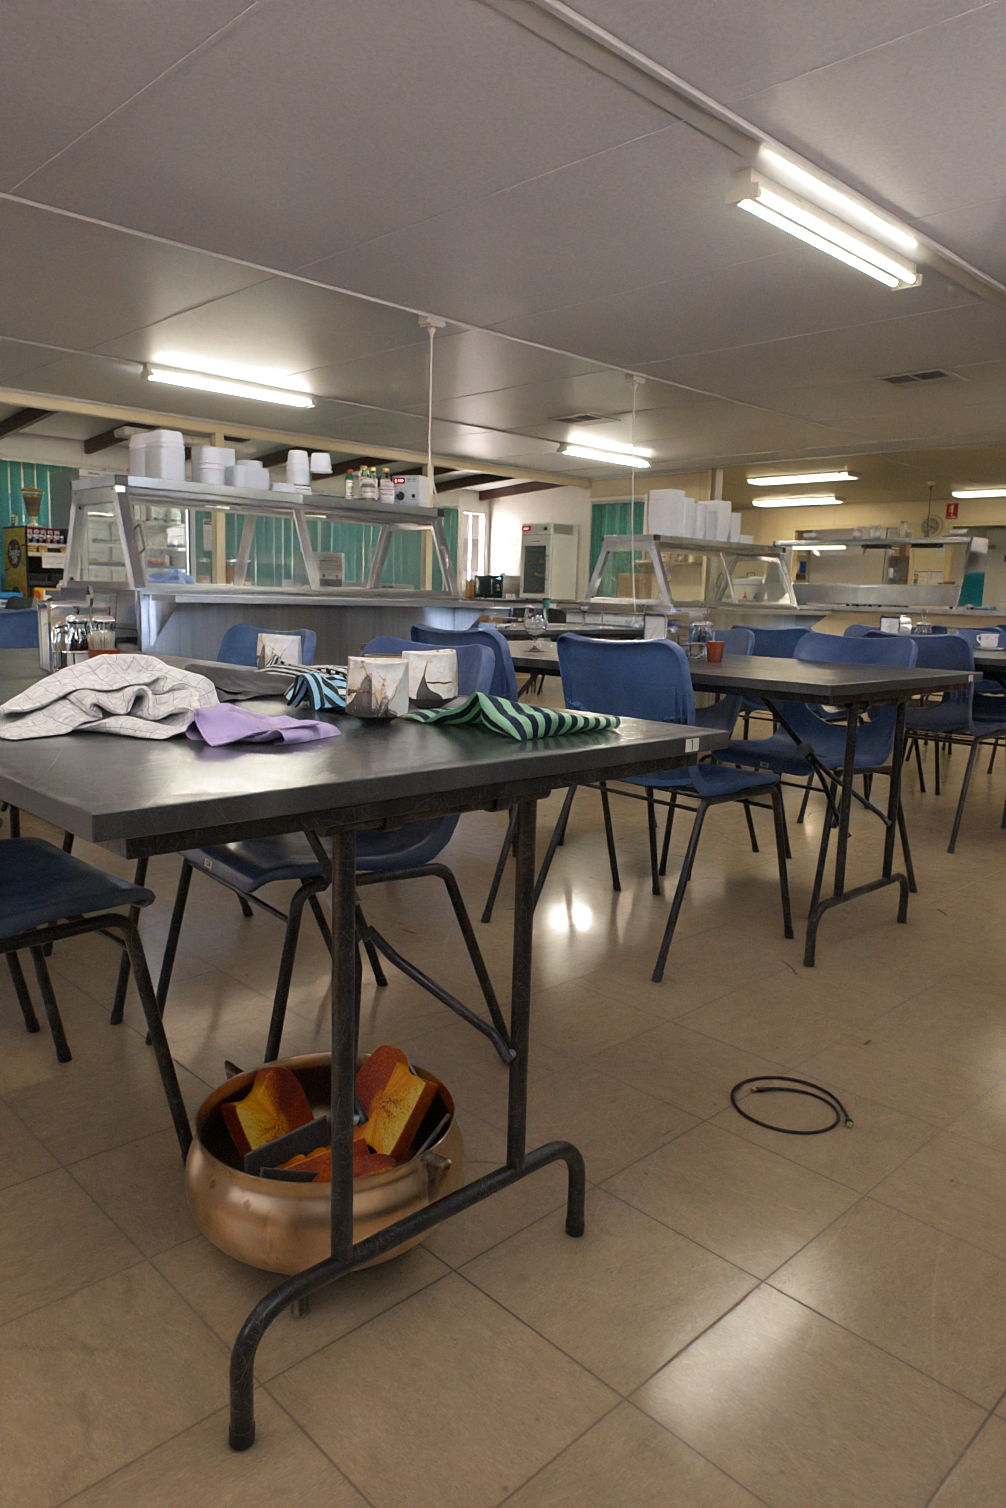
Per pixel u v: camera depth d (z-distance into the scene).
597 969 2.504
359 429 8.764
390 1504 1.018
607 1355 1.227
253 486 4.585
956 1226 1.503
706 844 3.828
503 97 2.858
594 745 1.232
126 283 4.724
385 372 6.468
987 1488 1.056
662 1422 1.129
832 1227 1.492
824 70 2.658
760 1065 2.009
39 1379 1.164
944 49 2.547
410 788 1.012
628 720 1.497
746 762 3.127
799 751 2.823
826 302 4.704
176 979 2.362
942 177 3.303
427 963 2.511
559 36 2.529
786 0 2.360
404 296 4.800
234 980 2.366
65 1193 1.521
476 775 1.075
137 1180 1.559
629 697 2.539
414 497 5.262
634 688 2.517
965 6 2.363
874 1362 1.228
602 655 2.566
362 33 2.551
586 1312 1.300
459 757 1.111
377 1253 1.176
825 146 3.105
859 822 4.297
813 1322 1.293
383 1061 1.515
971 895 3.248
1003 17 2.403
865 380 6.299
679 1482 1.053
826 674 2.623
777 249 4.017
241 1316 1.274
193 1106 1.786
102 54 2.690
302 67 2.726
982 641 4.491
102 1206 1.492
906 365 5.876
